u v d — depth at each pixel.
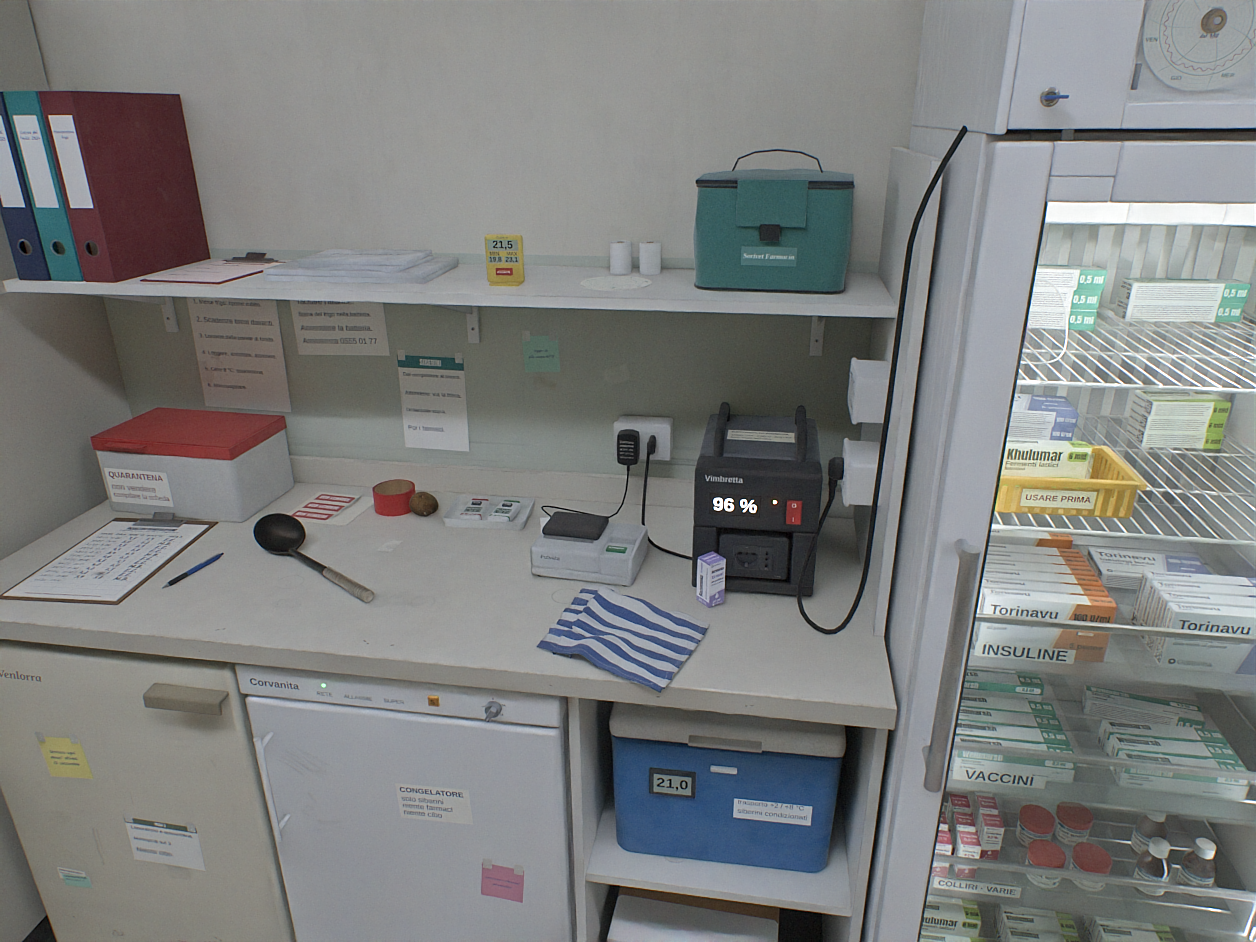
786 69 1.511
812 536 1.442
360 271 1.541
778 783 1.438
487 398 1.846
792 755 1.417
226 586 1.545
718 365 1.733
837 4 1.461
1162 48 0.868
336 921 1.621
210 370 1.929
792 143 1.555
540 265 1.717
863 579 1.299
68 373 1.825
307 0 1.600
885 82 1.493
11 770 1.612
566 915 1.519
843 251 1.397
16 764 1.603
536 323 1.764
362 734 1.430
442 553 1.657
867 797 1.338
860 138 1.533
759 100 1.537
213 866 1.620
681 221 1.639
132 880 1.675
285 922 1.656
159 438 1.764
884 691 1.254
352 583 1.508
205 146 1.739
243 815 1.553
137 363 1.958
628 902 1.717
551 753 1.378
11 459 1.700
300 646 1.369
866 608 1.464
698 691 1.265
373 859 1.540
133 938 1.745
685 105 1.560
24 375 1.718
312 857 1.564
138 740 1.524
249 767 1.509
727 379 1.741
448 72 1.607
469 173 1.671
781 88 1.524
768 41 1.499
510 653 1.348
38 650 1.487
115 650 1.479
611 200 1.646
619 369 1.772
